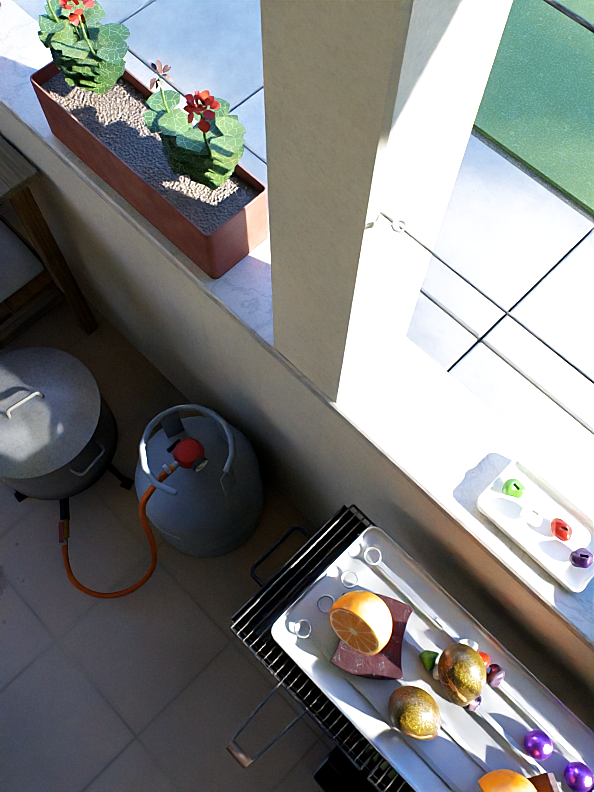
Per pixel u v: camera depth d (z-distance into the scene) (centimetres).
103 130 131.2
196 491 167.7
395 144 66.7
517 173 257.8
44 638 197.9
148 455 174.1
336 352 106.9
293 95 70.2
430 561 145.2
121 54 119.8
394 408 123.1
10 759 186.8
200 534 170.3
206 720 190.2
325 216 81.7
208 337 155.5
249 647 123.3
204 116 102.5
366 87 61.4
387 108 61.5
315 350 112.9
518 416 223.5
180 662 195.6
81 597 202.0
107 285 197.6
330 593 126.3
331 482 161.4
